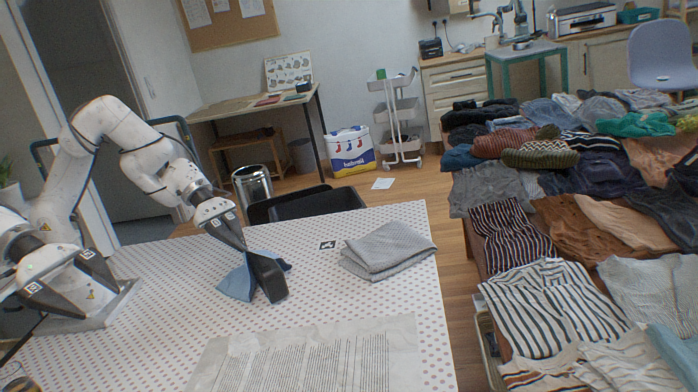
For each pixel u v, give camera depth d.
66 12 3.793
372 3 4.344
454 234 3.075
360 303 1.055
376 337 0.945
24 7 3.807
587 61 3.903
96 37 3.848
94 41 3.862
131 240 4.055
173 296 1.244
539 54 3.464
